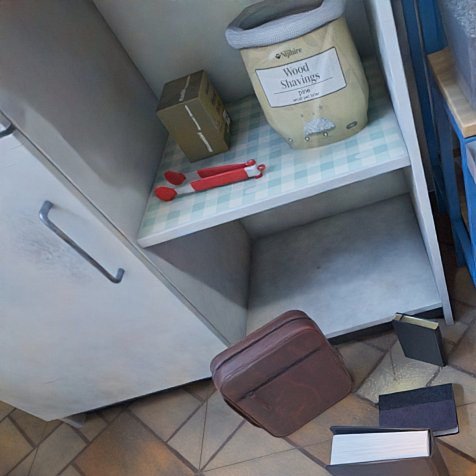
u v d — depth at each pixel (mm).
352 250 1148
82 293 766
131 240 720
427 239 849
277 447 978
